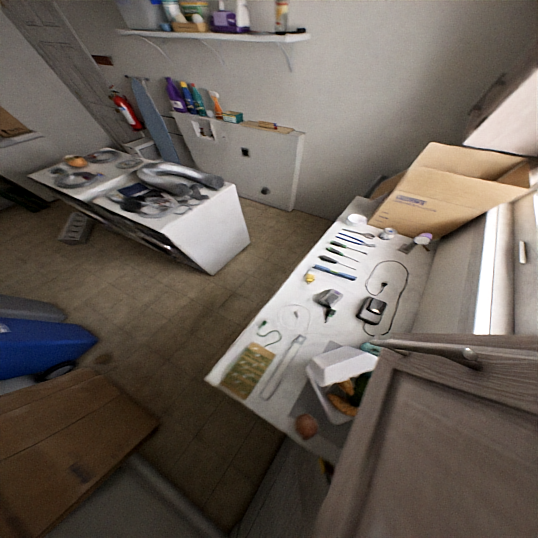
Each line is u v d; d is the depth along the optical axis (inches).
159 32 46.91
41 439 35.44
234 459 44.41
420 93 42.18
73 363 54.31
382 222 42.09
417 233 40.27
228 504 40.37
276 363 27.39
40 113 95.77
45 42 78.30
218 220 54.84
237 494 41.20
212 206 49.02
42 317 57.69
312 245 84.61
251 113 64.33
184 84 63.80
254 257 80.62
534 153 29.26
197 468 43.56
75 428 39.41
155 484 40.53
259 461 44.20
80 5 58.72
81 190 49.26
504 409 5.25
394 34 36.80
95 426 41.27
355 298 33.50
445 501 4.88
